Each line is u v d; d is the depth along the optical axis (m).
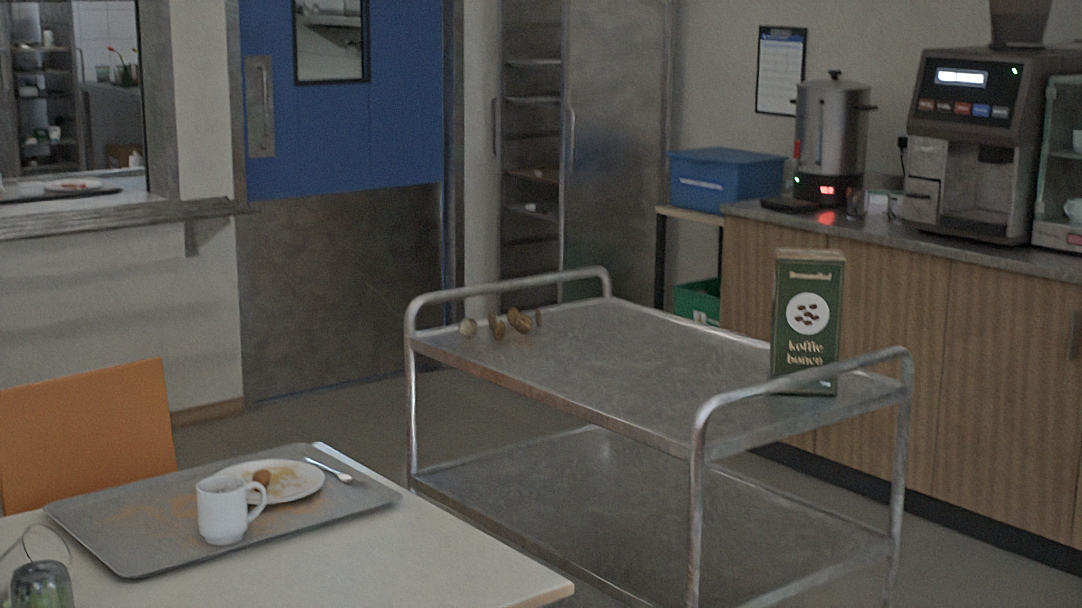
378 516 2.322
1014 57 3.764
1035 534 3.871
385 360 5.535
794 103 4.619
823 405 2.443
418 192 5.475
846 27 4.813
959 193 4.034
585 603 3.040
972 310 3.850
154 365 2.937
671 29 5.361
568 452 3.091
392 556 2.164
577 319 3.028
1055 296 3.637
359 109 5.224
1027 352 3.729
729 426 2.324
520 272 5.641
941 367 3.964
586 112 5.193
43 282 4.513
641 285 5.571
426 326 5.635
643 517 2.727
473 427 4.970
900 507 2.598
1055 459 3.708
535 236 5.655
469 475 2.944
